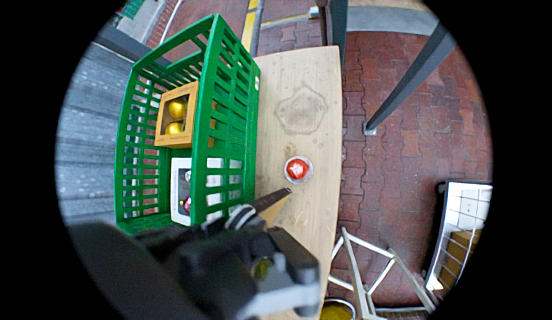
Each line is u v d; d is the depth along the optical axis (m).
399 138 0.929
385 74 0.969
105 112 0.320
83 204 0.266
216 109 0.368
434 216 0.802
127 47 0.301
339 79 0.284
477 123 0.683
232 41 0.245
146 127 0.342
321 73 0.297
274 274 0.059
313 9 1.118
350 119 1.053
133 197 0.310
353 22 1.050
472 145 0.706
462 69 0.715
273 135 0.325
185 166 0.297
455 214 0.630
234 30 1.493
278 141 0.320
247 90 0.290
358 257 0.969
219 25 0.191
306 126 0.302
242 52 0.271
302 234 0.292
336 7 0.273
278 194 0.227
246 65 0.281
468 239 0.471
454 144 0.771
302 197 0.297
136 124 0.315
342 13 0.287
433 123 0.838
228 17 1.556
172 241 0.071
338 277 1.002
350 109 1.056
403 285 0.820
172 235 0.076
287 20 1.261
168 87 0.393
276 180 0.317
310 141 0.298
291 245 0.072
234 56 0.242
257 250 0.099
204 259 0.054
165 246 0.064
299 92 0.311
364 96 1.023
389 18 0.934
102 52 0.264
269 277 0.057
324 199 0.282
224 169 0.229
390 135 0.951
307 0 1.212
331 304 0.993
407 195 0.889
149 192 1.825
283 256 0.062
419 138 0.877
